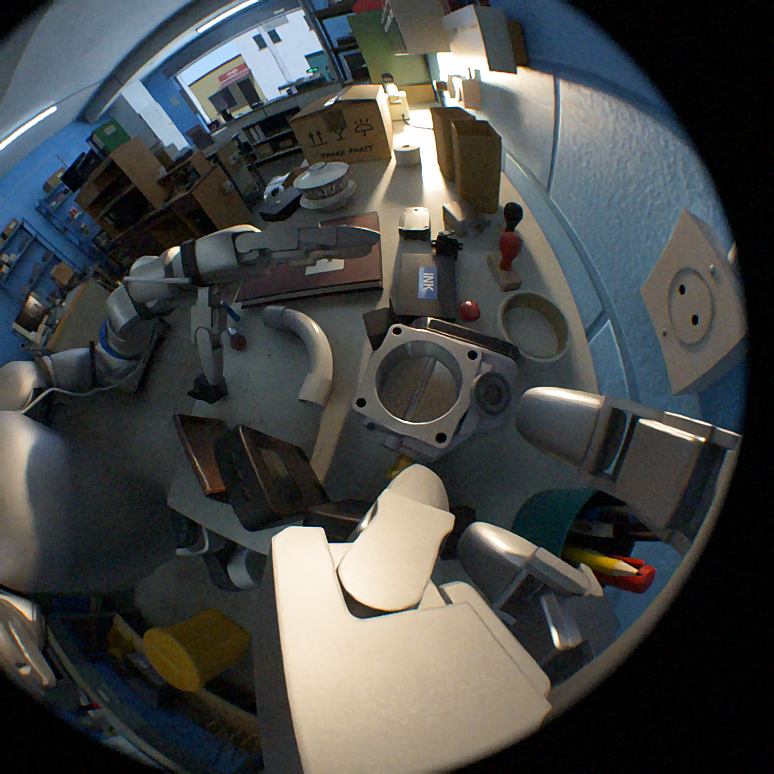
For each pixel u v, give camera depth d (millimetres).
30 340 1616
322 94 2194
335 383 278
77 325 1287
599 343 157
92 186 1628
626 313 110
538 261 241
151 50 1349
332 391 275
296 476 192
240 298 376
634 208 67
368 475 221
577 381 170
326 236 165
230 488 144
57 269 1343
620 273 110
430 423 153
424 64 537
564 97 81
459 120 250
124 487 263
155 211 1919
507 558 52
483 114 318
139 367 331
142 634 823
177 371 1751
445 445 142
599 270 144
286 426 276
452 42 171
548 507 109
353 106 383
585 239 157
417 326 197
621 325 119
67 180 1618
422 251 317
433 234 325
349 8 701
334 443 248
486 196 281
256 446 167
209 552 352
